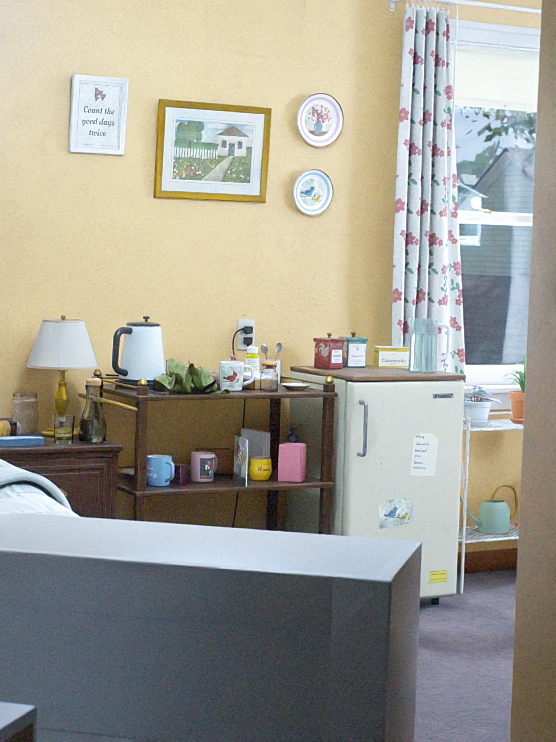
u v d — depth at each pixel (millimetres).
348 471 5468
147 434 5646
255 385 5455
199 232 5678
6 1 5271
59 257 5434
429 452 5611
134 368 5335
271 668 2494
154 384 5295
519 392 6225
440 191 6021
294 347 5902
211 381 5310
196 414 5732
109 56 5460
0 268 5337
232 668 2509
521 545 2782
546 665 2724
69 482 5070
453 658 5003
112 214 5514
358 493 5485
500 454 6396
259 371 5840
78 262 5468
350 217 5971
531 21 6293
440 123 5999
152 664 2539
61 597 2560
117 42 5470
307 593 2466
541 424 2730
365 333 6045
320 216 5909
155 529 2812
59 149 5402
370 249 6025
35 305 5407
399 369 5803
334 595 2456
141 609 2530
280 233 5835
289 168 5830
